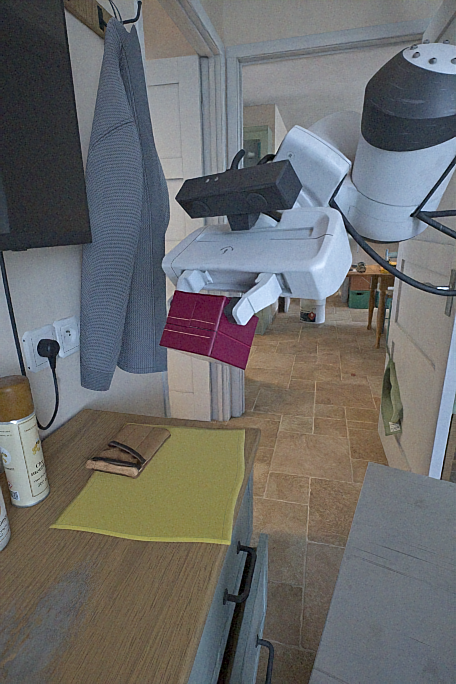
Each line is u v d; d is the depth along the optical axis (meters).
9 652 0.379
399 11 1.692
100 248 0.792
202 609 0.419
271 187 0.293
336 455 2.067
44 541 0.514
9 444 0.544
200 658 0.480
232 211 0.345
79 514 0.559
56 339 0.794
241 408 2.524
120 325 0.834
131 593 0.438
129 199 0.771
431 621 0.413
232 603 0.655
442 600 0.435
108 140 0.749
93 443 0.745
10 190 0.487
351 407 2.602
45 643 0.387
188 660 0.372
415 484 0.628
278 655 1.114
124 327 0.877
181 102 1.913
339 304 5.887
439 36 1.474
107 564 0.477
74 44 0.813
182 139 1.964
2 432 0.539
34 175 0.526
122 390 1.098
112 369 0.867
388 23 1.714
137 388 1.190
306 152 0.327
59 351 0.808
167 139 1.993
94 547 0.503
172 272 0.404
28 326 0.729
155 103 1.954
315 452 2.098
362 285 5.465
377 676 0.364
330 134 0.403
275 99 3.971
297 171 0.346
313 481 1.863
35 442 0.568
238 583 0.702
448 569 0.474
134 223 0.781
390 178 0.352
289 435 2.272
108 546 0.504
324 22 1.772
